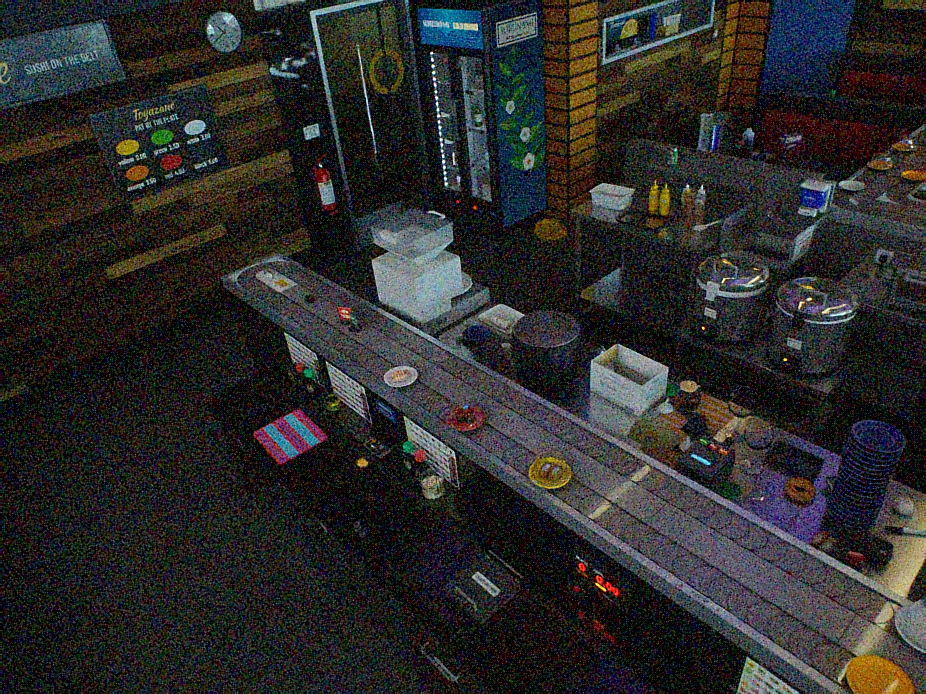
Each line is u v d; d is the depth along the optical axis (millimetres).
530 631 2229
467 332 3491
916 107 5084
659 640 2170
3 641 3257
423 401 2784
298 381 3522
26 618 3357
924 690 1625
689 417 2739
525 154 6132
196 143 5043
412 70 6112
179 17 4658
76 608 3377
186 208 5196
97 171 4679
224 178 5314
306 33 5306
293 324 3407
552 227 6287
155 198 5016
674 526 2117
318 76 5512
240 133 5257
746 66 7522
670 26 6670
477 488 2678
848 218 3800
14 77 4143
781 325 3428
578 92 5957
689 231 4089
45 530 3852
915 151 4415
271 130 5418
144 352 5372
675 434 2681
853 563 2077
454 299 3620
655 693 2015
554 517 2285
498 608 2307
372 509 2753
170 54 4709
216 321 5663
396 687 2864
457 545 2556
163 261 5234
